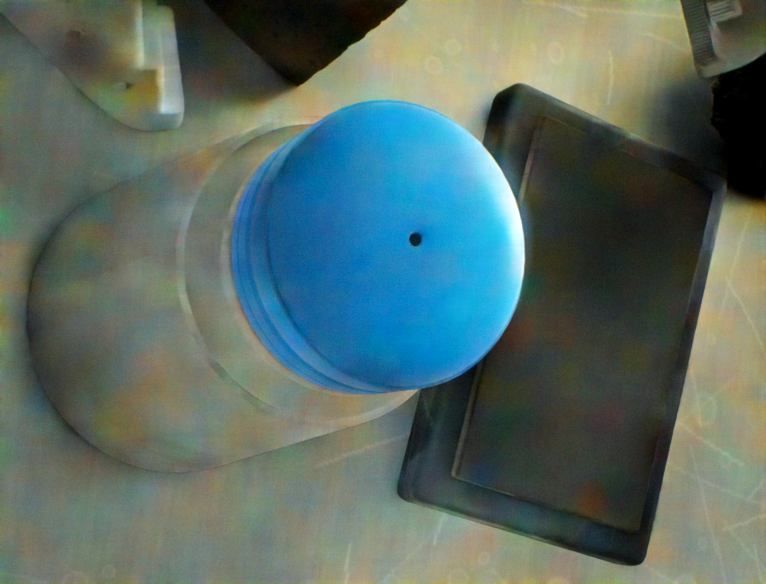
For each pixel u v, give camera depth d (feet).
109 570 0.825
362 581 0.899
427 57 0.929
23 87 0.808
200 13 0.858
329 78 0.896
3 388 0.800
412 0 0.924
